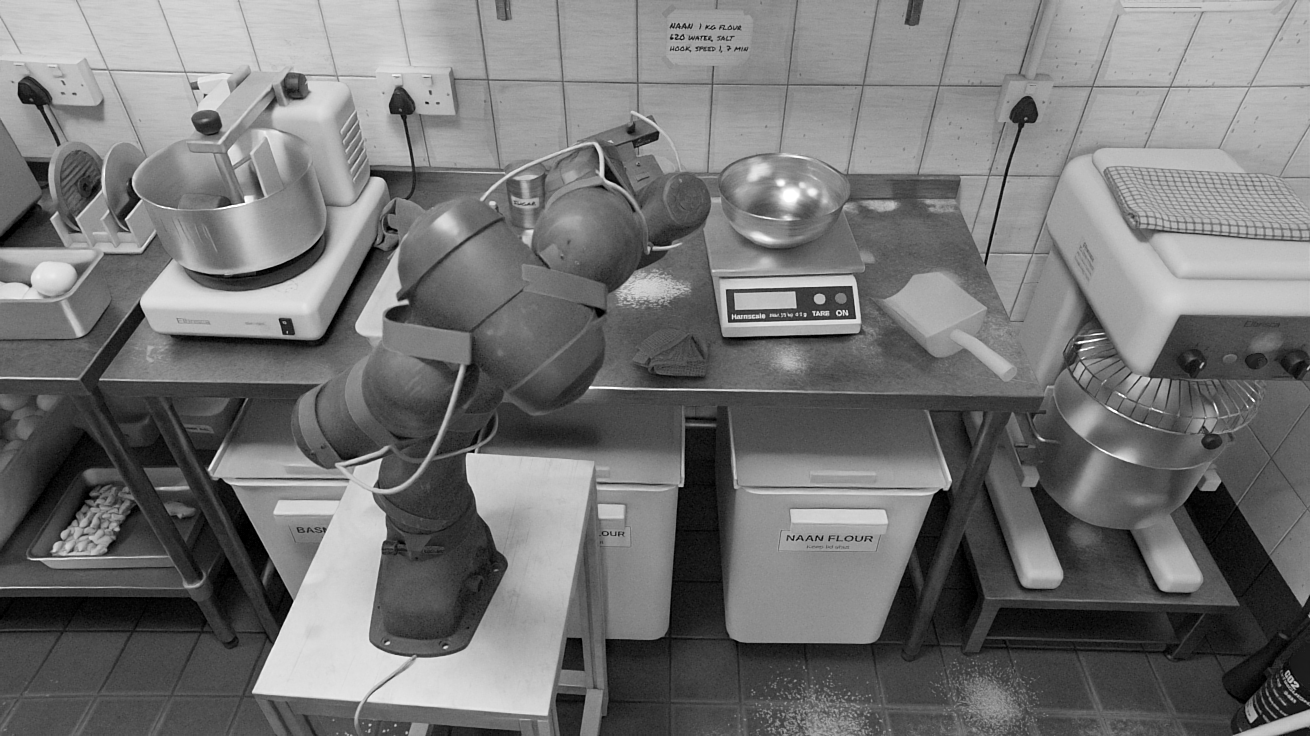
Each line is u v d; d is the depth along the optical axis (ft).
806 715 6.511
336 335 5.149
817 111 6.011
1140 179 5.367
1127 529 6.100
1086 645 6.970
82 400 5.073
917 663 6.835
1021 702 6.610
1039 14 5.567
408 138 6.013
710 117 6.056
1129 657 6.899
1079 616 6.852
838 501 5.405
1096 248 5.470
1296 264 4.789
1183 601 6.290
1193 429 6.196
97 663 6.800
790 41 5.698
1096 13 5.559
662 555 5.840
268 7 5.624
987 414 5.077
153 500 5.727
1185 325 4.783
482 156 6.283
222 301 4.873
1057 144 6.151
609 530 5.645
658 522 5.580
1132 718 6.531
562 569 4.249
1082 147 6.164
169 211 4.538
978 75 5.832
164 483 6.956
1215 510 7.667
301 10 5.632
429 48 5.774
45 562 6.326
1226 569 7.515
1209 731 6.473
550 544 4.359
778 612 6.266
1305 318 4.739
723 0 5.535
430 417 2.709
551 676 3.837
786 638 6.507
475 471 4.716
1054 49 5.712
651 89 5.926
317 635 3.983
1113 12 5.554
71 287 5.102
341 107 5.344
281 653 3.917
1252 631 7.089
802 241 5.103
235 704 6.552
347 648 3.935
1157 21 5.588
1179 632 6.720
